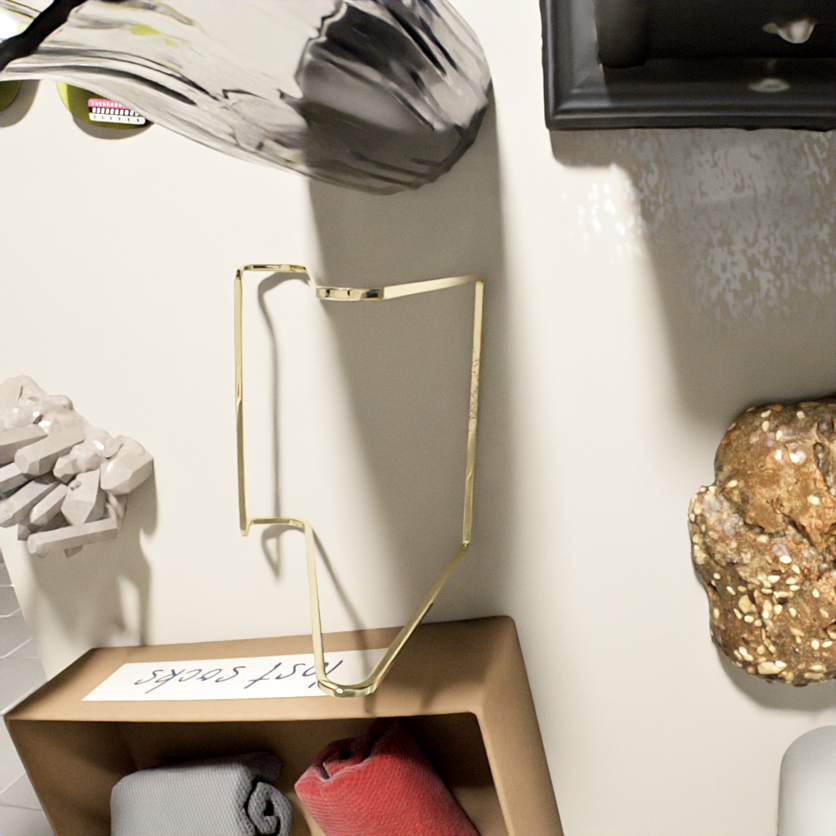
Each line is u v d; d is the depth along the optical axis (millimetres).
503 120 269
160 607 363
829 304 253
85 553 369
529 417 292
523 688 306
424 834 295
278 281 307
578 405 286
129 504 353
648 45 215
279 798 346
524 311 283
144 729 384
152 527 353
